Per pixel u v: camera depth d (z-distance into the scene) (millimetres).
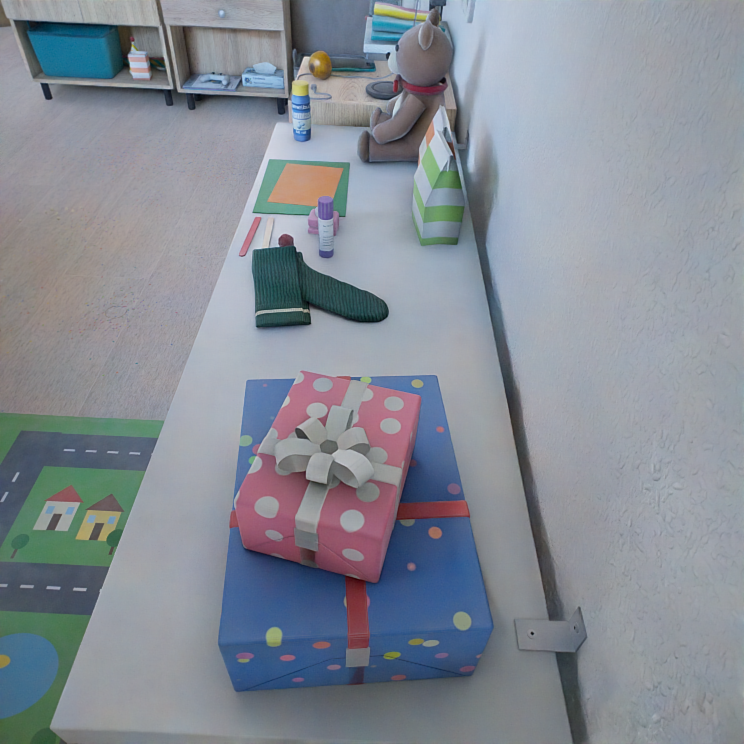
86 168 2682
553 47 600
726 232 292
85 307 1951
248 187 2611
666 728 324
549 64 612
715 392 294
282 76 3168
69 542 1329
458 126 1279
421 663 416
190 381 659
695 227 320
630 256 398
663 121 361
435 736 414
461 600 394
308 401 439
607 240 439
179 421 615
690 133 330
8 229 2280
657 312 357
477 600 394
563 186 547
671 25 357
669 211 349
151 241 2259
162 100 3329
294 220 925
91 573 1278
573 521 480
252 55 3213
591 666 430
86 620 1205
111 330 1872
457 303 784
